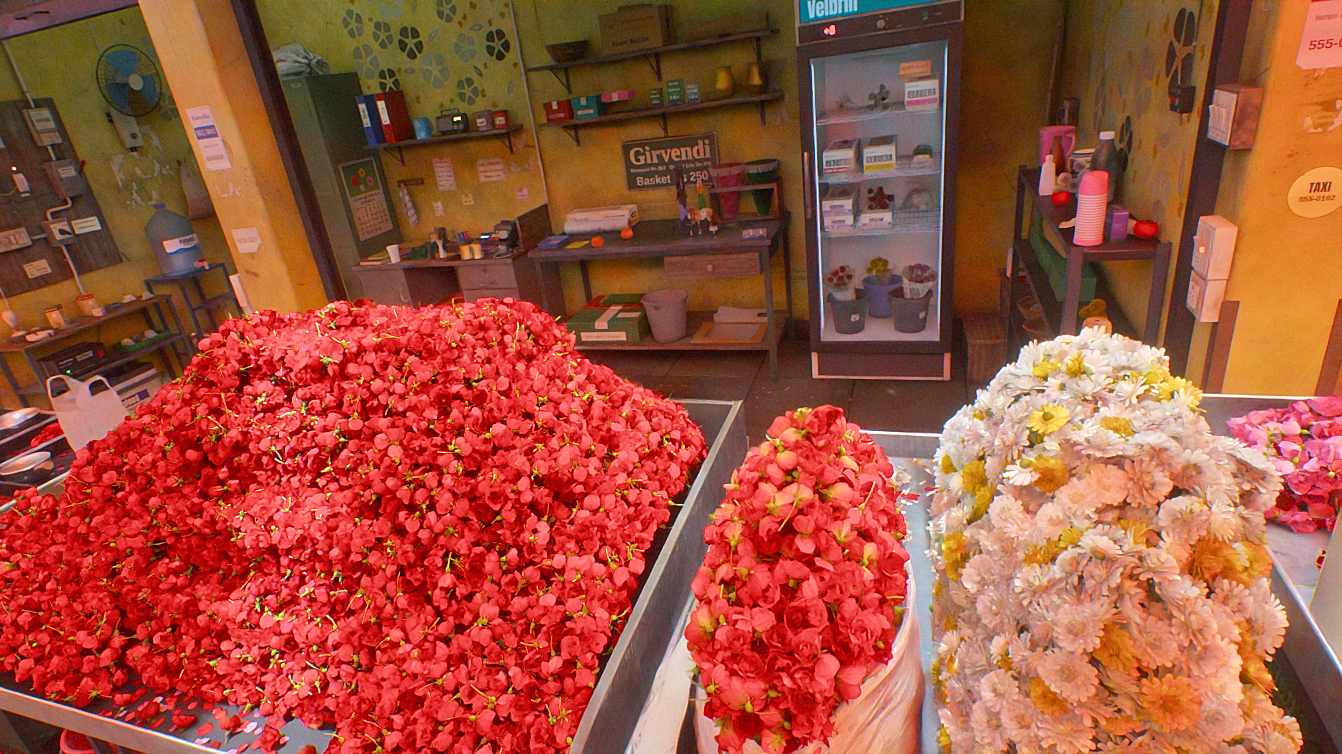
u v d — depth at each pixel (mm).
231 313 5170
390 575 1177
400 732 1044
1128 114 2287
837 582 787
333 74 4526
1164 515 692
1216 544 688
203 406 1434
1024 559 750
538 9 4155
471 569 1147
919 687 904
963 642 804
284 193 2418
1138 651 639
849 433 1070
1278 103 1378
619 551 1179
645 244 3884
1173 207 1862
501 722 1013
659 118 4185
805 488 808
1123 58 2357
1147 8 2112
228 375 1423
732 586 832
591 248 3978
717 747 791
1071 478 747
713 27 3794
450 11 4335
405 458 1227
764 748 735
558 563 1116
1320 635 826
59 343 4134
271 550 1316
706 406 1702
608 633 1033
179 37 2167
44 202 4041
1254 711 659
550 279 4703
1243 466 758
